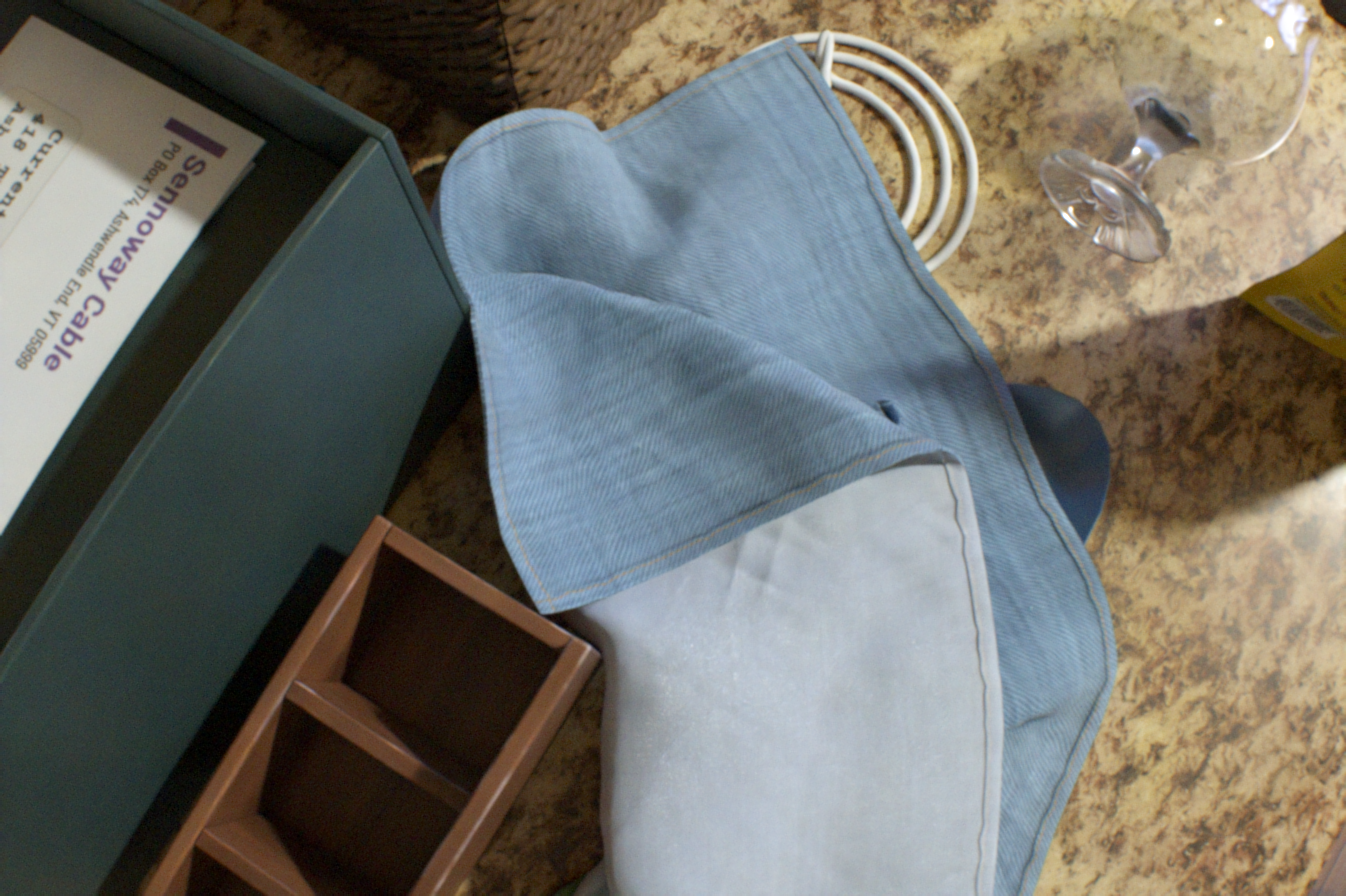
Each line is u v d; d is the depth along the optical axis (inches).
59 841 12.23
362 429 14.25
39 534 11.05
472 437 17.73
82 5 12.02
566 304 16.87
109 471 11.20
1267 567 17.20
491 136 17.36
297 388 11.79
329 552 15.80
